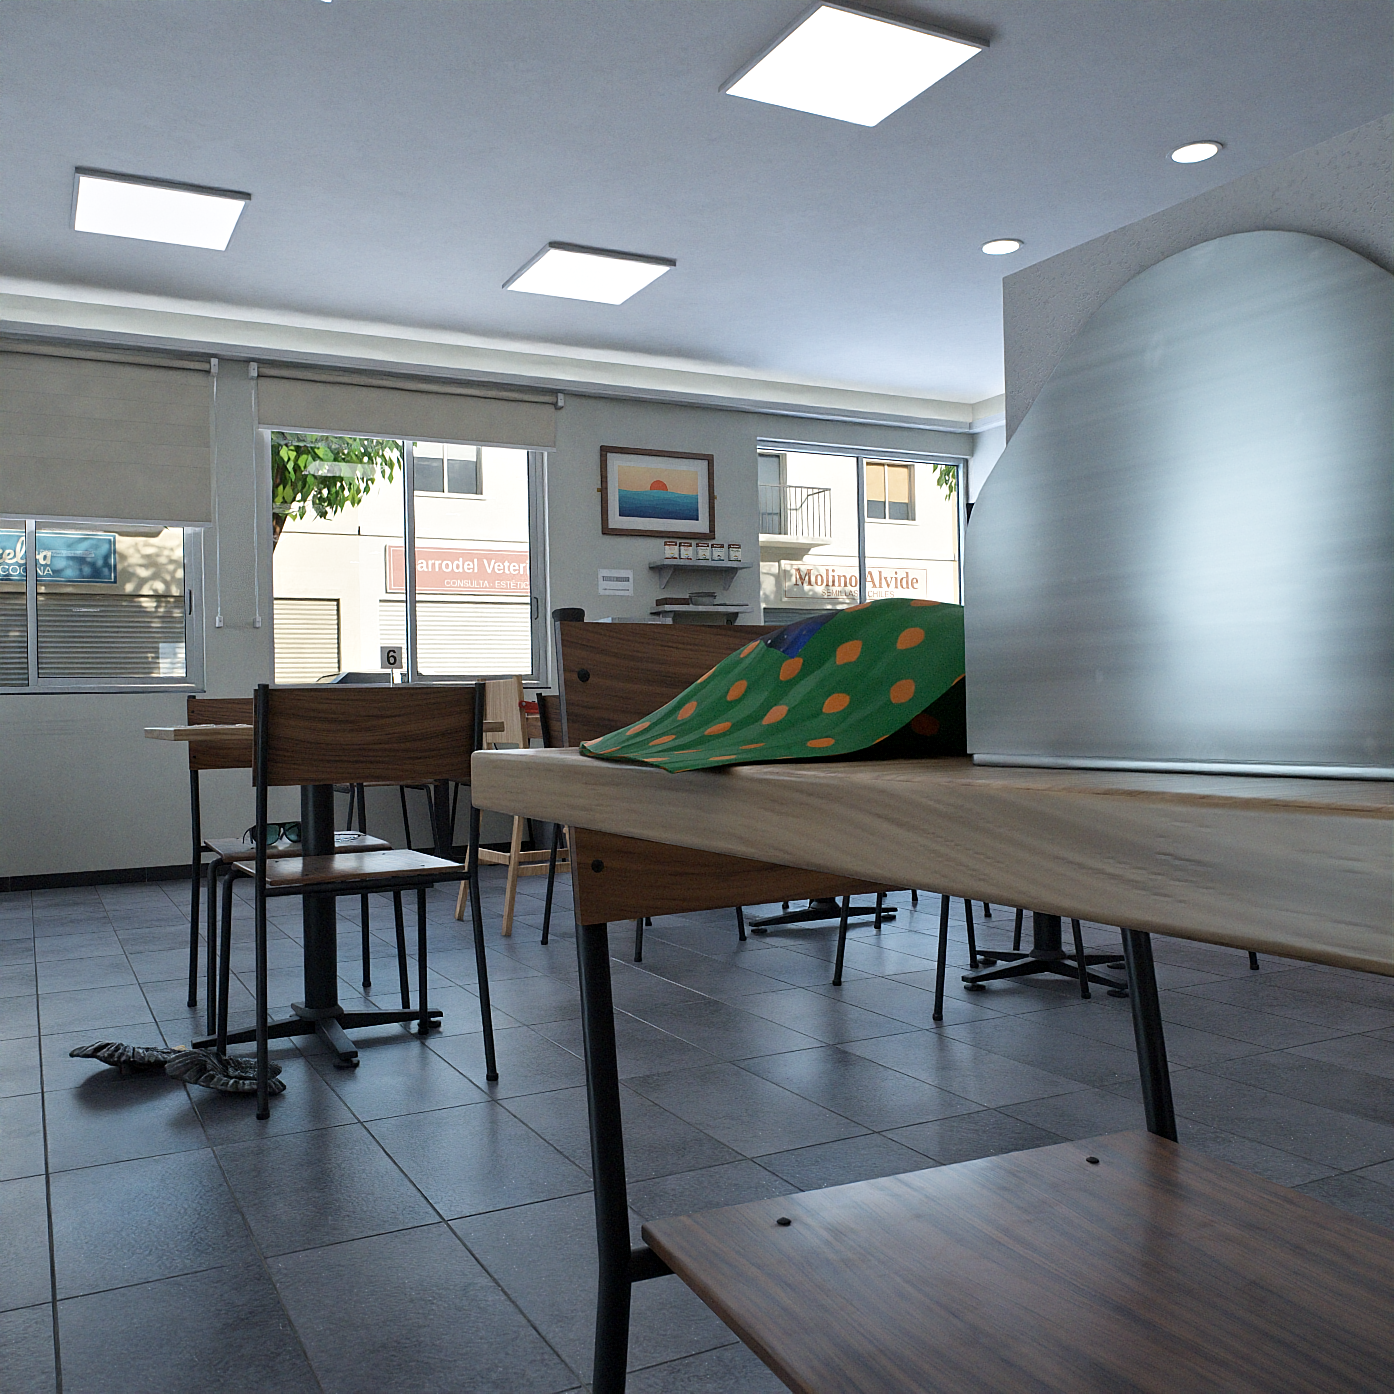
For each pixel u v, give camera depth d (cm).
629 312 645.9
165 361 621.6
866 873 29.8
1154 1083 96.9
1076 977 348.8
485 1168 219.0
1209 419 26.7
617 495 737.0
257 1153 228.9
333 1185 212.5
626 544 740.6
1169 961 380.4
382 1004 345.4
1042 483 30.8
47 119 426.5
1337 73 413.6
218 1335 161.5
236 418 643.4
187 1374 152.1
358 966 398.7
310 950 305.4
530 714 690.2
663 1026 314.8
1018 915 384.8
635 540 743.2
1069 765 30.0
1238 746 26.3
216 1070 266.4
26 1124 248.3
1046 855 24.5
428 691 264.9
